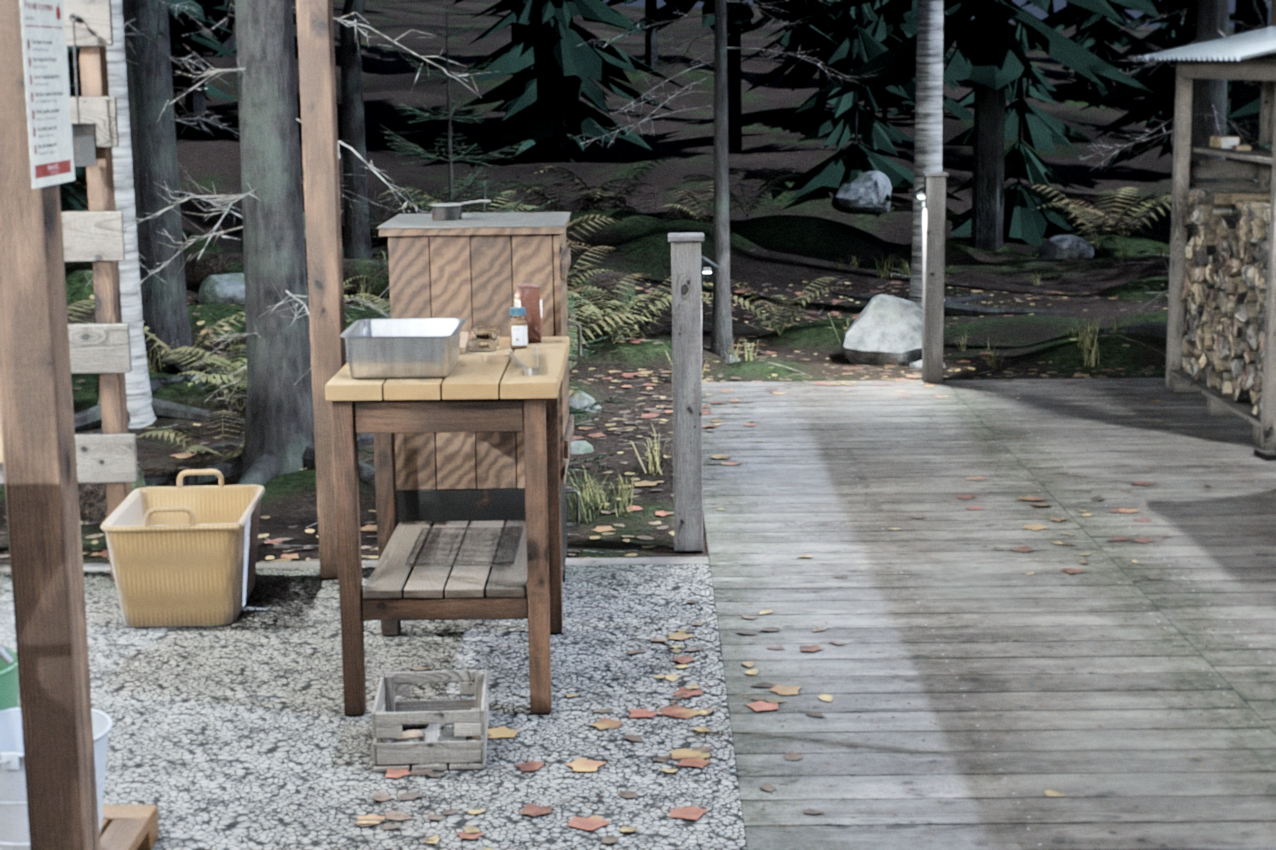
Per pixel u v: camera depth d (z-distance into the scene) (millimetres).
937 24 11908
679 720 4647
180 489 5873
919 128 12030
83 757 3144
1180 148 8966
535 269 5338
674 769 4312
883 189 16388
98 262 5800
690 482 6203
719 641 5275
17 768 3509
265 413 7215
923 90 11977
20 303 2999
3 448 3040
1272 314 7649
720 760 4377
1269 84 8914
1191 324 8952
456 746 4326
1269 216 7741
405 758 4326
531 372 4622
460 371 4704
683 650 5199
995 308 12148
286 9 7040
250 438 7265
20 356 3013
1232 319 8262
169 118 9486
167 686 4951
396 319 4867
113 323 5831
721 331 10341
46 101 2975
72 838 3146
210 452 7340
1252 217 8068
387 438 5263
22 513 3055
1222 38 8944
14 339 3008
